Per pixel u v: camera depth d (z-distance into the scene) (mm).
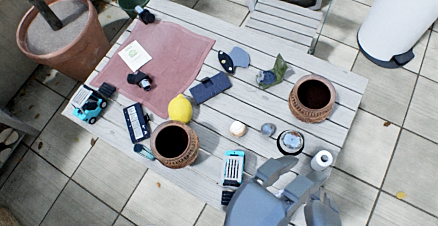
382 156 1469
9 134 1530
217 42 964
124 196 1511
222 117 858
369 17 1549
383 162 1457
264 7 1331
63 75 1856
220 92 883
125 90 923
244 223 351
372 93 1610
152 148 703
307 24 1272
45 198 1542
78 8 1551
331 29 1802
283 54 923
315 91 817
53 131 1701
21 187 1579
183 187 788
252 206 360
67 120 1721
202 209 1453
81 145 1648
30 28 1534
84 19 1512
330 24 1818
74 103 812
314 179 380
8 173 1621
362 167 1458
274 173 397
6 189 1582
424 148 1462
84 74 1688
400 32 1405
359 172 1449
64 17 1531
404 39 1445
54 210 1511
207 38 971
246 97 876
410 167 1432
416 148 1467
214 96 885
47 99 1796
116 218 1470
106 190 1531
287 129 825
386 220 1347
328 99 791
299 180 372
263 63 917
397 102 1575
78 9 1547
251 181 387
